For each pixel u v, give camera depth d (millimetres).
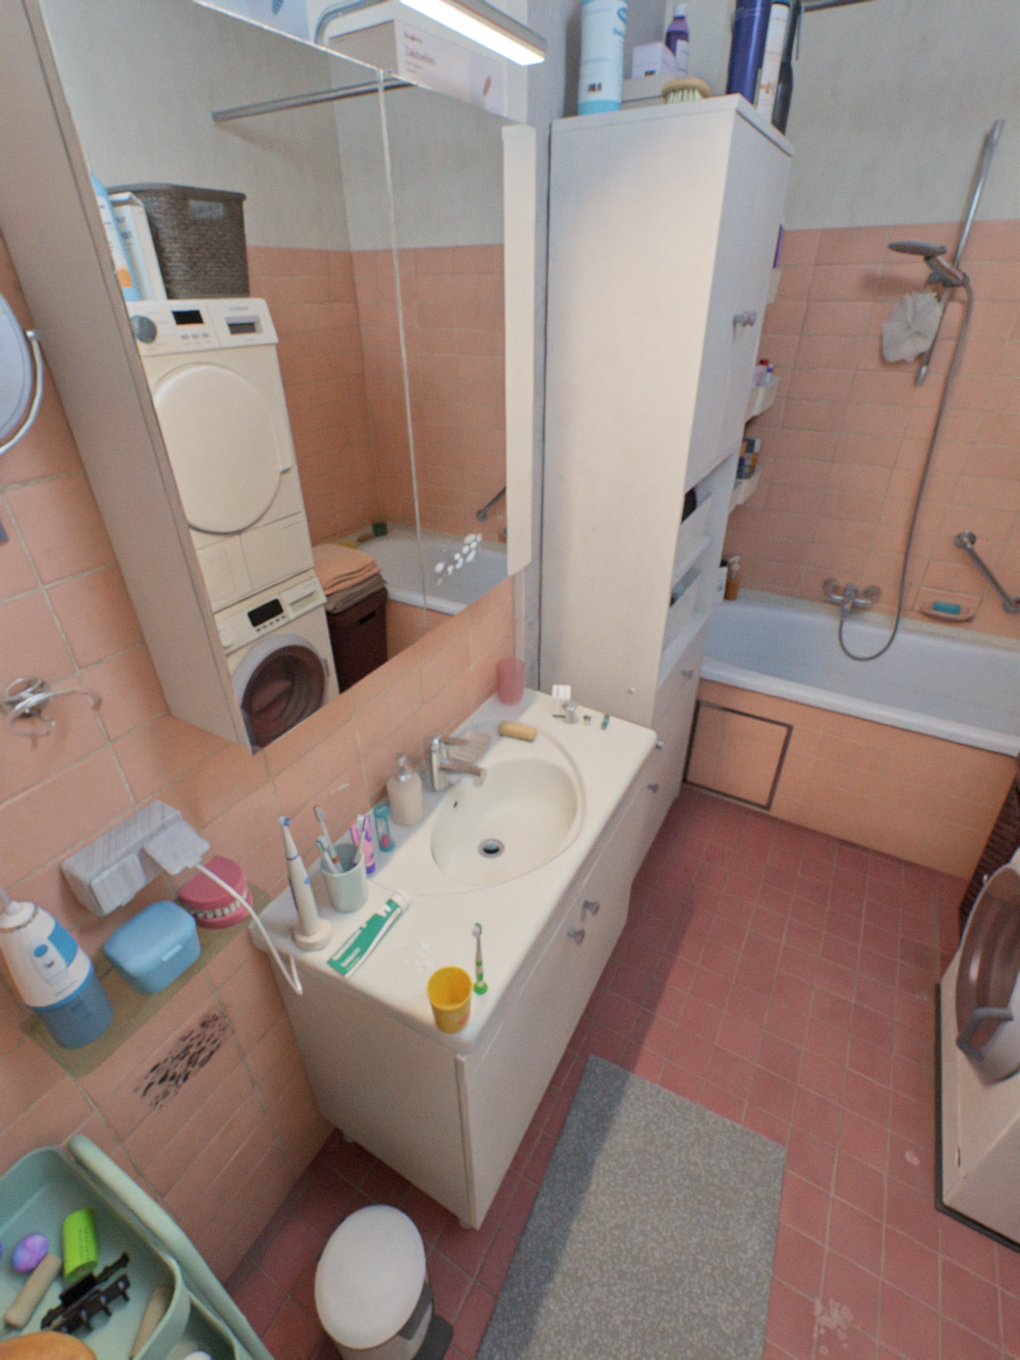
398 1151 1288
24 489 631
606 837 1371
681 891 2111
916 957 1895
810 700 2104
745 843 2288
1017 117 1761
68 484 664
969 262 1936
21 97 481
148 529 665
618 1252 1320
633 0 1349
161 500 630
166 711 836
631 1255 1316
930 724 1951
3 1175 786
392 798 1255
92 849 778
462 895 1127
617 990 1818
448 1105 1041
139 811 834
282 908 1108
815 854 2240
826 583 2550
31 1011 778
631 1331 1221
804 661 2657
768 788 2356
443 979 934
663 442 1358
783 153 1400
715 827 2357
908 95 1844
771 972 1860
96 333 563
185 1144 1080
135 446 610
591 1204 1390
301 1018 1206
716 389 1417
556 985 1319
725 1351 1196
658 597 1531
